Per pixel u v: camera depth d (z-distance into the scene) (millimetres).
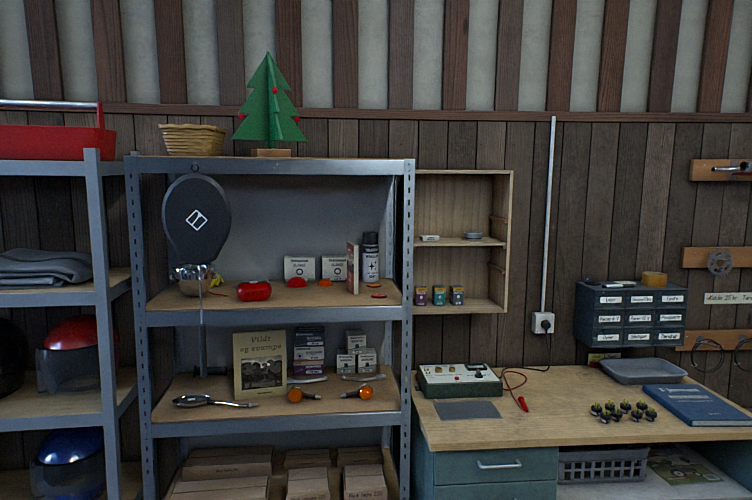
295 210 2168
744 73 2333
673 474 2029
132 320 2175
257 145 2122
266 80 1857
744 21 2298
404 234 1773
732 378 2516
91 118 2043
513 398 2048
